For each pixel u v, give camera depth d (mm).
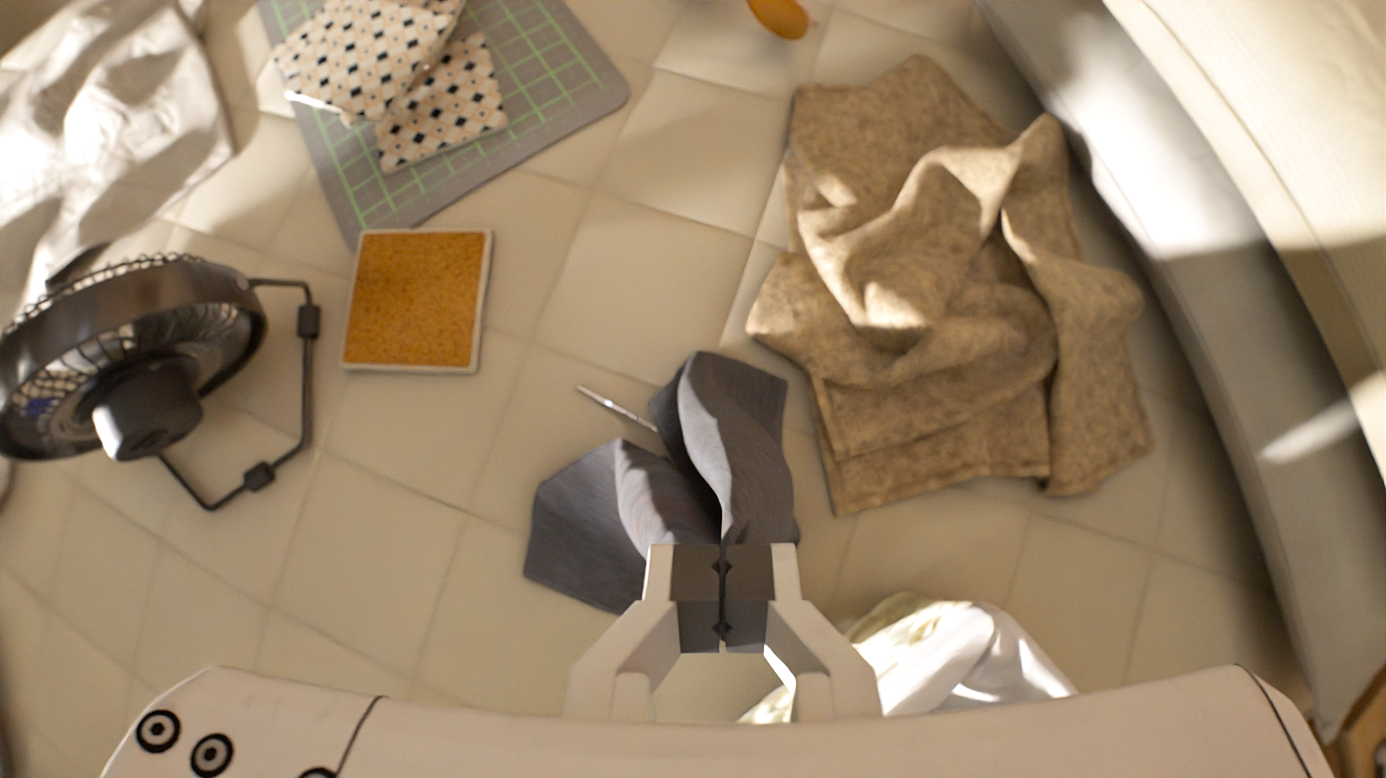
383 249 392
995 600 370
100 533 356
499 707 349
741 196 418
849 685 94
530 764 76
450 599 361
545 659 356
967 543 377
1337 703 289
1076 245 416
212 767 68
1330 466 288
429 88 418
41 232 398
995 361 386
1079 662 362
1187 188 328
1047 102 401
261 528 364
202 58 434
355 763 73
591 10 449
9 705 319
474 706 349
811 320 381
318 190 413
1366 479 277
